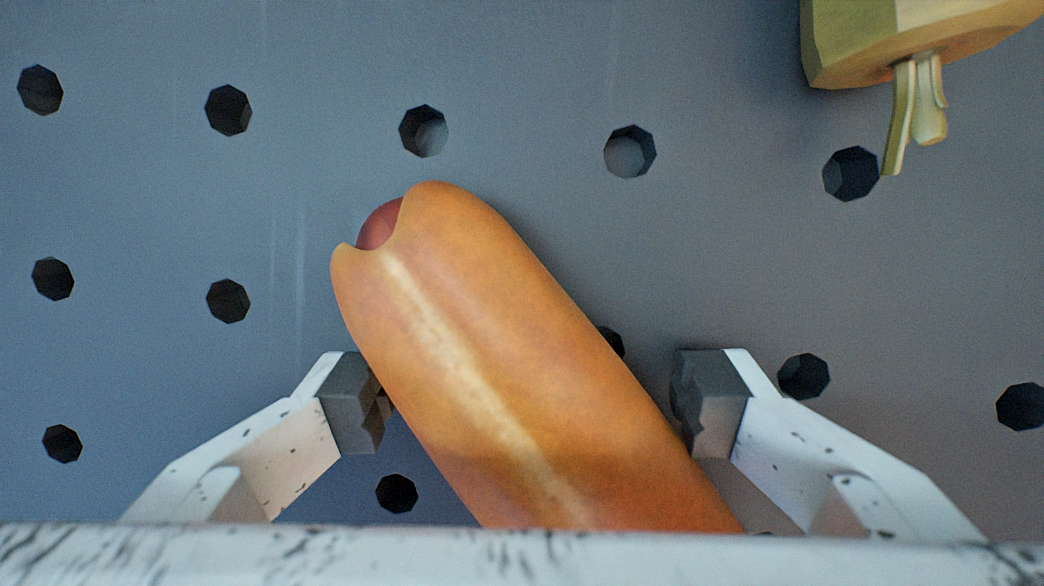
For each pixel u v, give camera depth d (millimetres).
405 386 76
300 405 80
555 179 98
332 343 108
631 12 91
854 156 97
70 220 109
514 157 98
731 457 84
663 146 95
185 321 110
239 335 110
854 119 91
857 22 68
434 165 99
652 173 96
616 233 98
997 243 92
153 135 104
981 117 89
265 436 74
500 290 73
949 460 100
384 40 96
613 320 101
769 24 89
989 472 100
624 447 74
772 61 90
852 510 55
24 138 106
